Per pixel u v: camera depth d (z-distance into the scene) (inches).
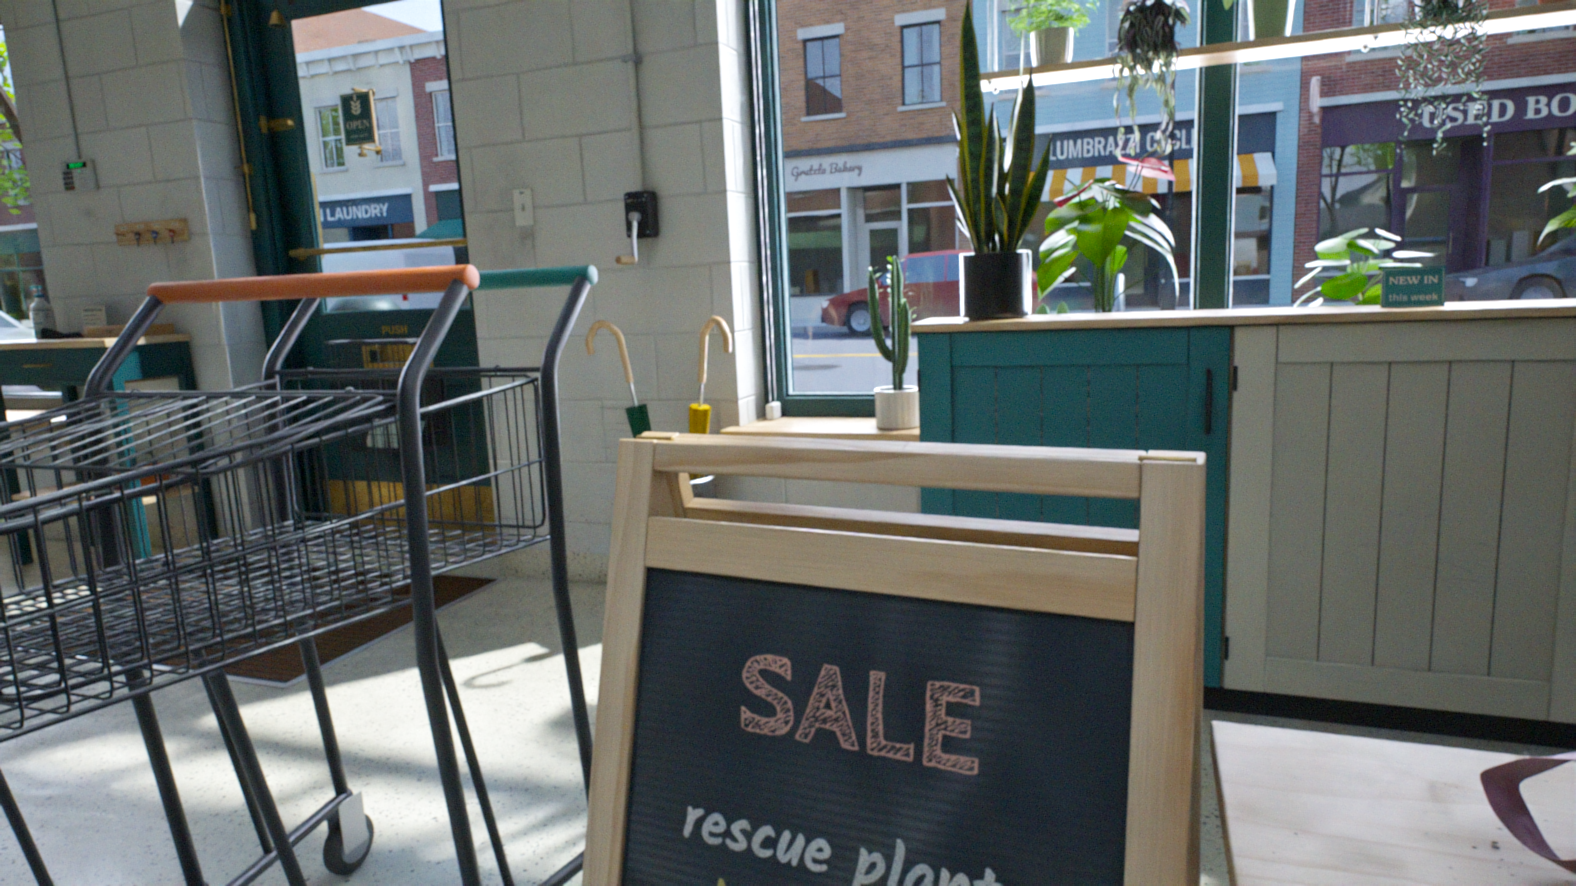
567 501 120.91
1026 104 75.66
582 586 120.22
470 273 42.84
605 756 33.23
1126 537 28.67
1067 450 28.58
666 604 33.01
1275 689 75.43
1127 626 26.27
